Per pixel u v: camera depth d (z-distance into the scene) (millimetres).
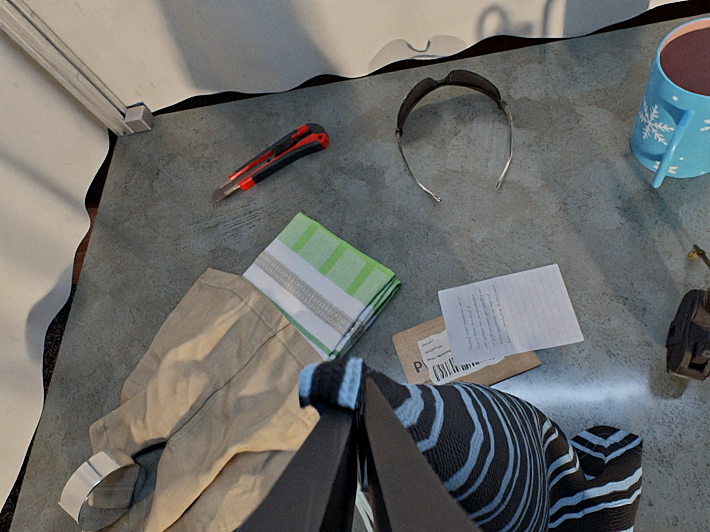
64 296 679
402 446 87
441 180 612
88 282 687
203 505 495
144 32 685
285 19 653
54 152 705
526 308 521
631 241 524
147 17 662
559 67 637
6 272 602
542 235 551
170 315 628
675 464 435
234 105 758
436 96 668
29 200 642
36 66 684
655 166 540
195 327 575
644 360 475
